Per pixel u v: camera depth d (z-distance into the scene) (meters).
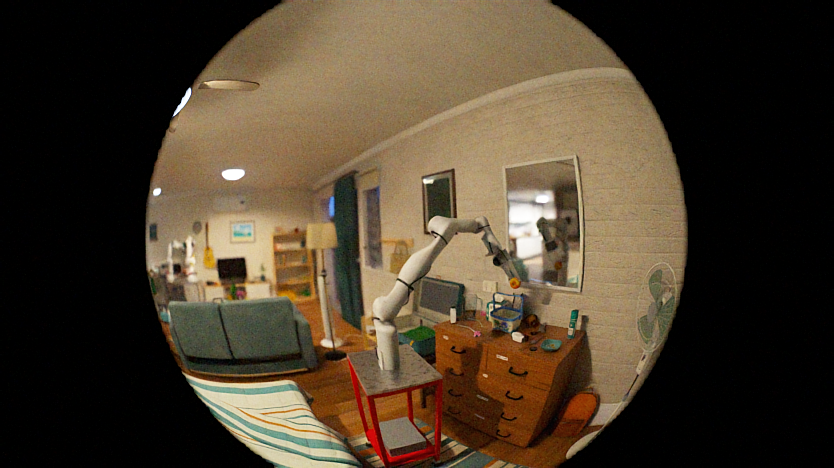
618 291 1.045
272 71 1.039
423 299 2.365
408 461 0.929
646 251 0.886
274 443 0.562
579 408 0.981
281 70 1.065
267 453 0.451
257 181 4.022
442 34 0.946
